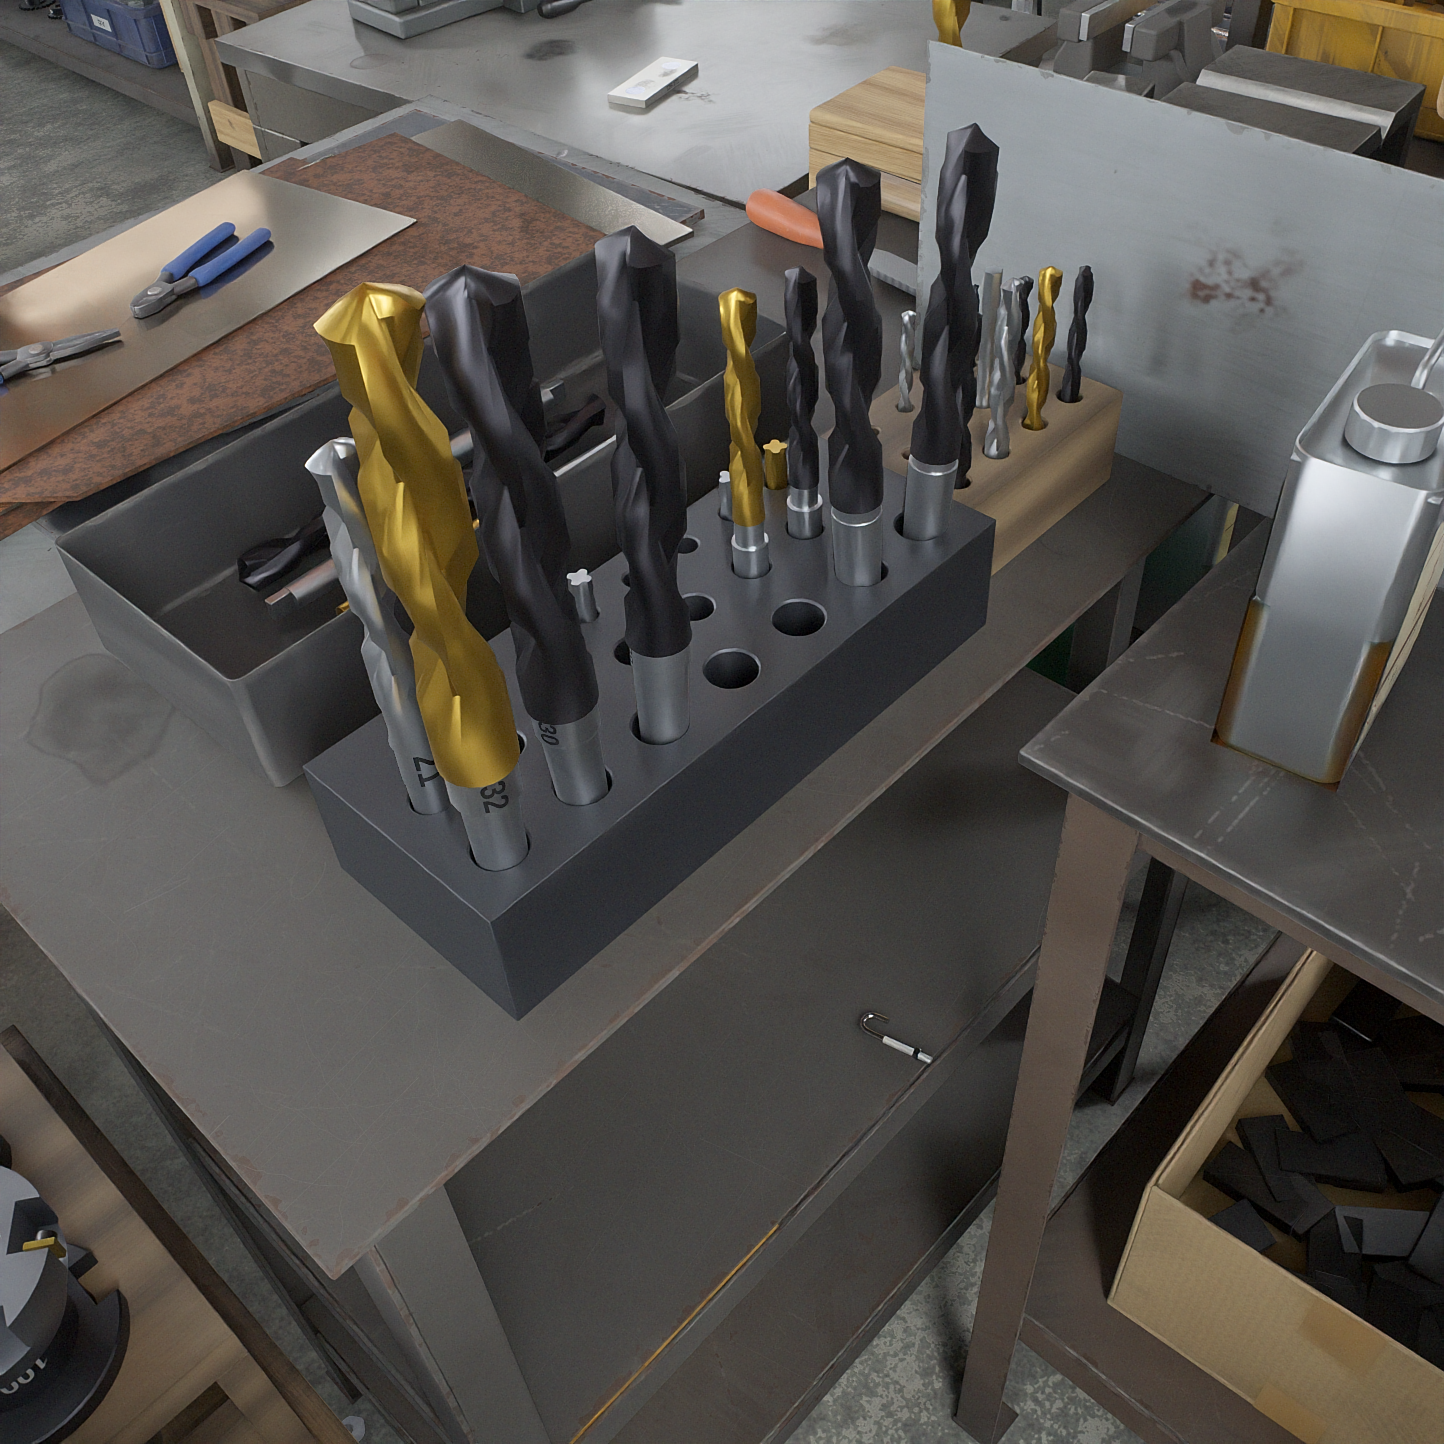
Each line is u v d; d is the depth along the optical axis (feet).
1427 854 2.162
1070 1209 4.022
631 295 1.618
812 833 2.260
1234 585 2.623
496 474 1.605
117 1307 2.151
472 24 6.178
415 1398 3.038
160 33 12.073
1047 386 2.603
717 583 2.336
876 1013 3.623
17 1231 1.987
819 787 2.328
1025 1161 3.285
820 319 3.376
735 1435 4.092
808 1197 3.313
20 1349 1.928
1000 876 3.931
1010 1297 3.765
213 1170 3.446
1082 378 2.768
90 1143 2.967
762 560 2.328
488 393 1.503
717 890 2.190
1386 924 2.076
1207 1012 5.619
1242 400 2.655
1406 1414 3.178
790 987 3.713
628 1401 3.047
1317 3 5.575
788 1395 4.162
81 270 4.030
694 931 2.138
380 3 6.063
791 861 2.222
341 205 4.226
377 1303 2.266
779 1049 3.585
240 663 2.618
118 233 4.460
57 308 3.878
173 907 2.225
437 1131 1.926
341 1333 4.362
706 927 2.142
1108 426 2.748
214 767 2.437
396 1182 1.876
